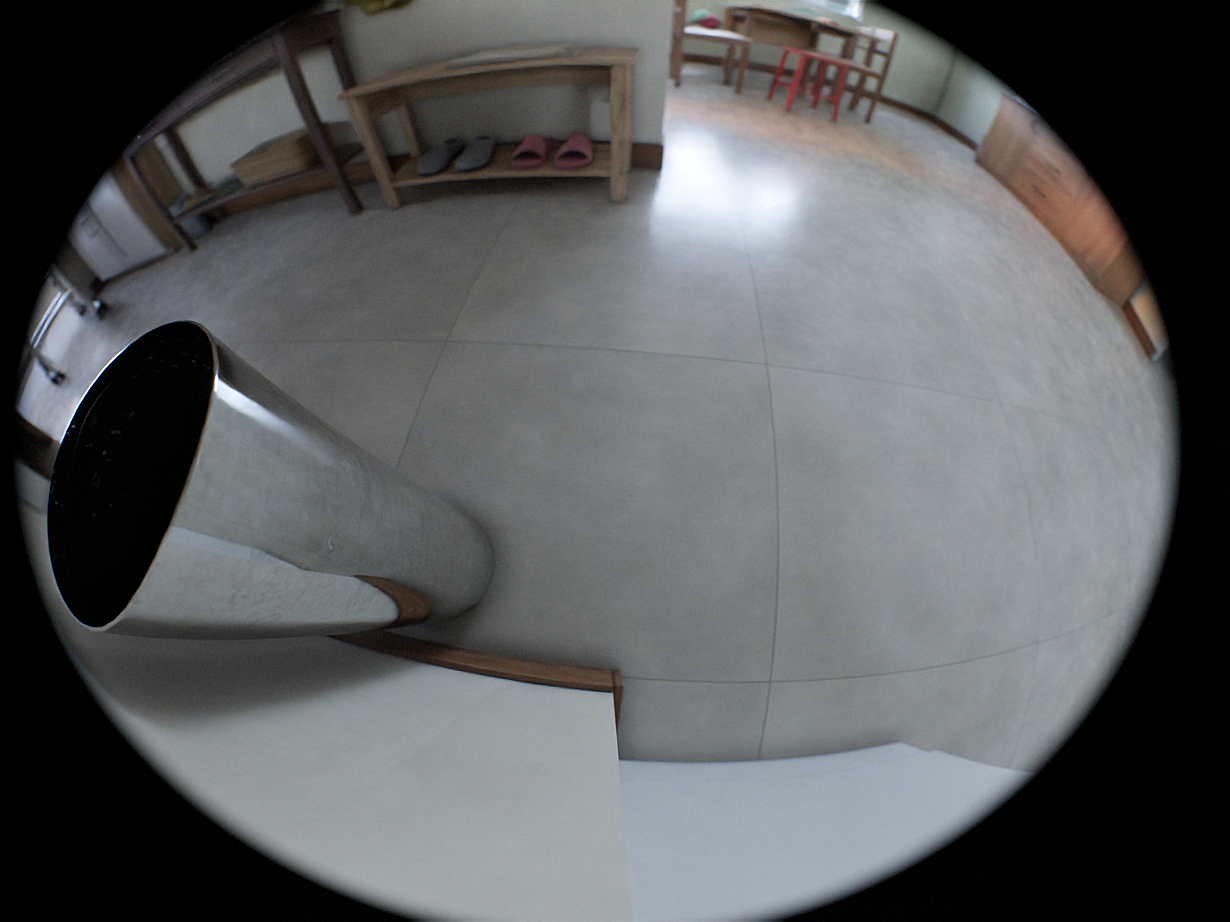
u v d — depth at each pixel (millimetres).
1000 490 577
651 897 130
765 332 742
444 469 622
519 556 559
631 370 701
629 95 794
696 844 211
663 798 311
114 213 704
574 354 719
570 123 940
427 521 345
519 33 630
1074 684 352
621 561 554
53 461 641
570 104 874
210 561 121
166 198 896
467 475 616
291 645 324
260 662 241
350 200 963
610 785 167
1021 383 694
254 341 778
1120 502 530
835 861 141
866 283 823
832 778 321
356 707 219
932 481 593
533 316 766
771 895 111
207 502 119
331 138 882
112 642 125
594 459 626
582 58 559
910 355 721
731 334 738
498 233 907
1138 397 691
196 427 238
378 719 209
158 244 977
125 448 181
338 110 823
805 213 964
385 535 263
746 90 1774
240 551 137
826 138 1350
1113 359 768
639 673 482
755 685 466
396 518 284
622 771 385
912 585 515
